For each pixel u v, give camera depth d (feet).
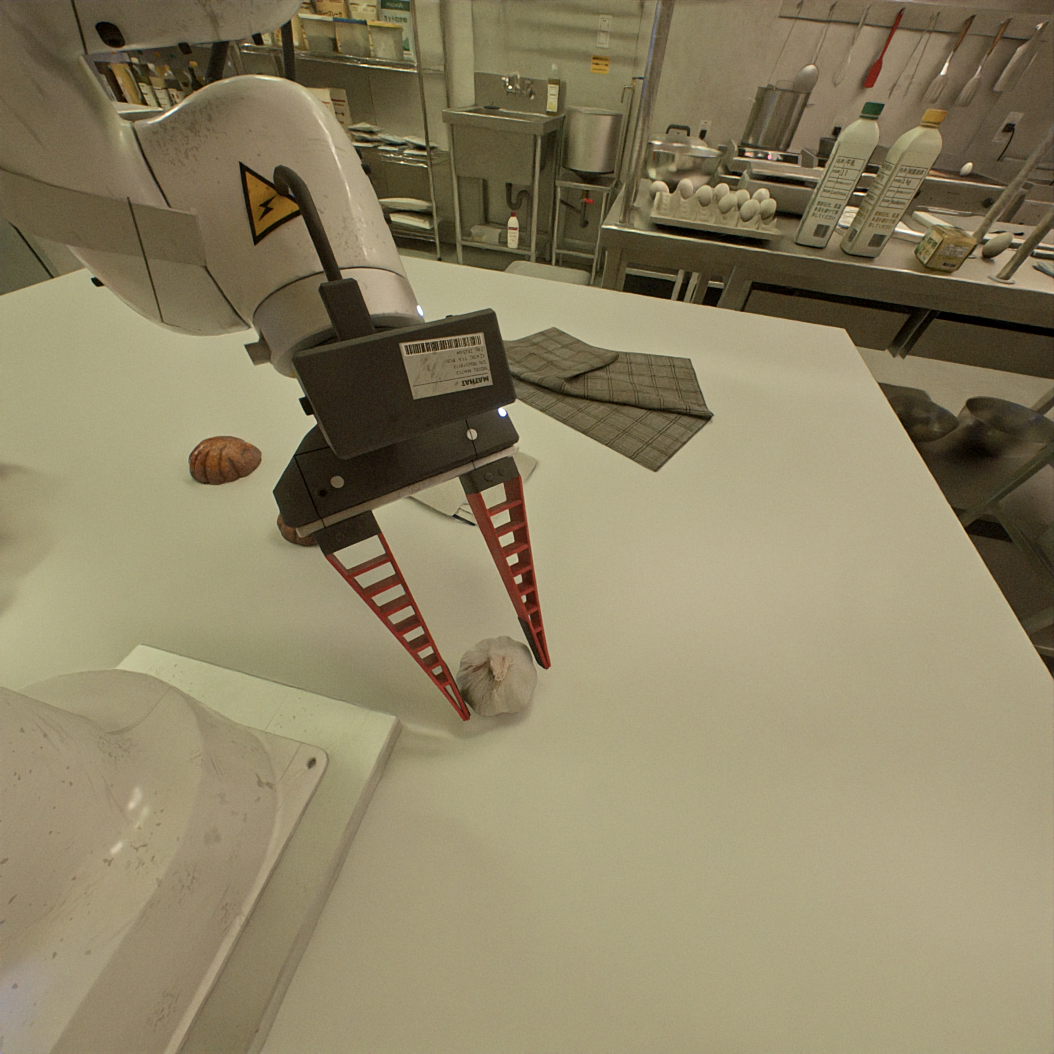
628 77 8.091
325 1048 0.573
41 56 0.385
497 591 1.076
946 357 3.569
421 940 0.649
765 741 0.881
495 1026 0.597
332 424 0.406
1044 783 0.866
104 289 2.056
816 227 3.107
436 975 0.626
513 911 0.678
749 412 1.738
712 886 0.717
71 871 0.424
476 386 0.466
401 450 0.678
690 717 0.902
